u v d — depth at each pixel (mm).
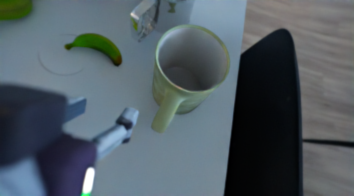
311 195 1118
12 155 61
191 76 353
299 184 255
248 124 411
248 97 433
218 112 345
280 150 312
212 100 350
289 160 289
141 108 318
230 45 398
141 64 343
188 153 311
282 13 1549
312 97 1344
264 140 354
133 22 298
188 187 295
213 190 301
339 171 1202
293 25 1531
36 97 68
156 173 292
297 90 303
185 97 227
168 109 220
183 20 351
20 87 75
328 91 1389
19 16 315
